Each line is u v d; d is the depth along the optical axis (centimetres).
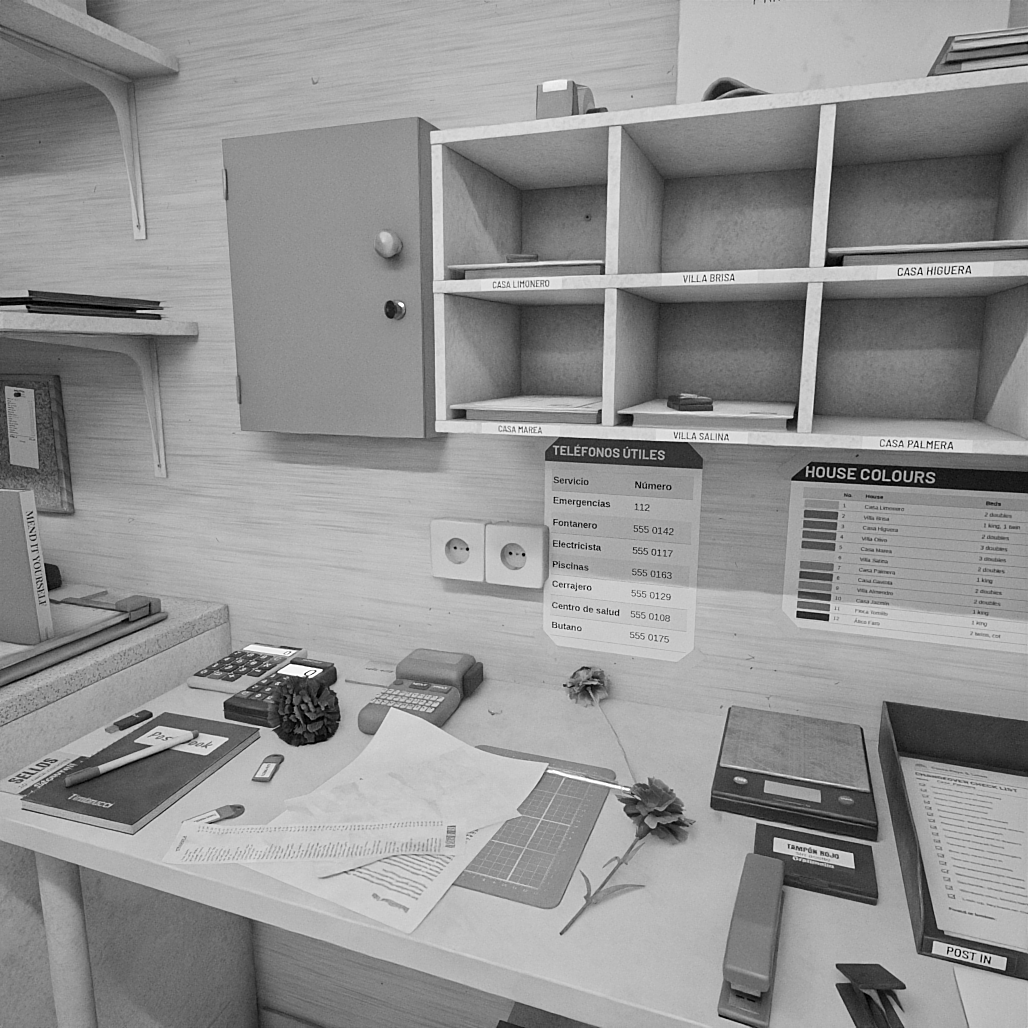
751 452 94.6
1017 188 73.4
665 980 58.7
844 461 91.1
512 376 99.6
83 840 75.4
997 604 87.9
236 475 123.2
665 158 82.1
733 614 99.0
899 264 65.9
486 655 112.9
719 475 96.5
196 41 111.8
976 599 88.6
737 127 70.9
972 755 89.0
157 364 124.4
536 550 103.2
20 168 127.8
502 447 106.2
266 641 127.1
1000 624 88.2
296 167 101.3
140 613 116.5
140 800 80.1
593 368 99.0
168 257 120.4
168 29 113.1
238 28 109.1
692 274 70.1
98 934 107.7
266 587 125.1
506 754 91.2
